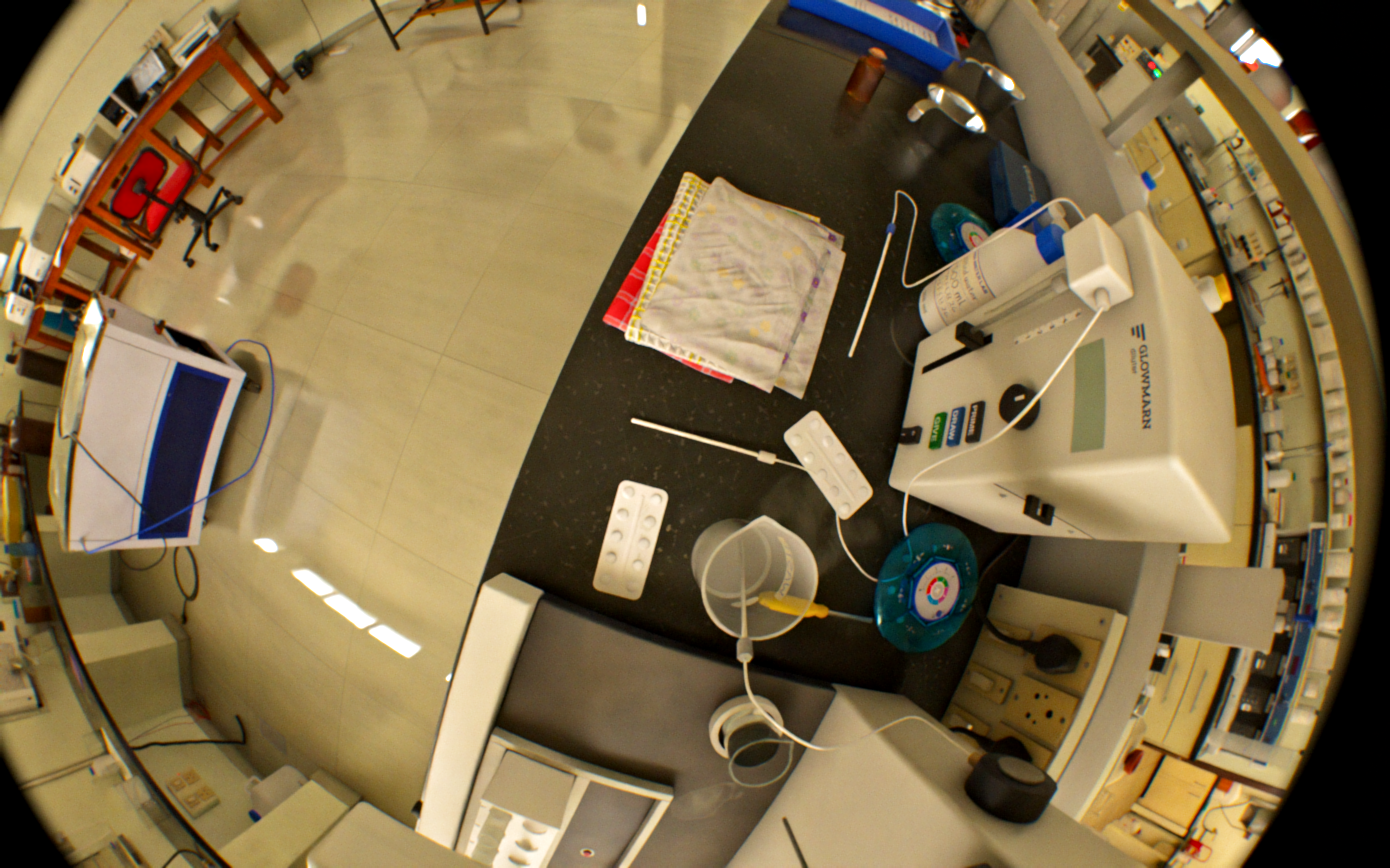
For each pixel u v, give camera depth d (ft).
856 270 1.206
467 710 0.851
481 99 4.610
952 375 0.896
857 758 0.707
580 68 4.705
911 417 1.054
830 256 1.195
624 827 0.868
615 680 0.941
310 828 2.183
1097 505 0.478
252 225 4.355
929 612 0.984
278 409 3.940
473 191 4.342
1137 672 0.520
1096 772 0.473
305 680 3.477
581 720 0.922
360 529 3.783
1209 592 0.405
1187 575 0.528
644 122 4.518
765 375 1.103
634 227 1.210
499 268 4.188
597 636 0.957
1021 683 0.756
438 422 3.953
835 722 0.871
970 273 0.899
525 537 1.082
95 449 1.473
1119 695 0.514
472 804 0.825
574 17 4.981
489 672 0.869
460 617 3.694
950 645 1.046
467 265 4.193
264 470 3.831
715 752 0.913
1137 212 0.304
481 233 4.252
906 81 1.394
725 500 1.104
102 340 1.352
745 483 1.111
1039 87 1.142
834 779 0.730
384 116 4.615
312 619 3.607
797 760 0.908
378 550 3.759
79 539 1.217
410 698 3.535
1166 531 0.377
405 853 0.184
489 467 3.903
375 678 3.548
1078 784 0.473
